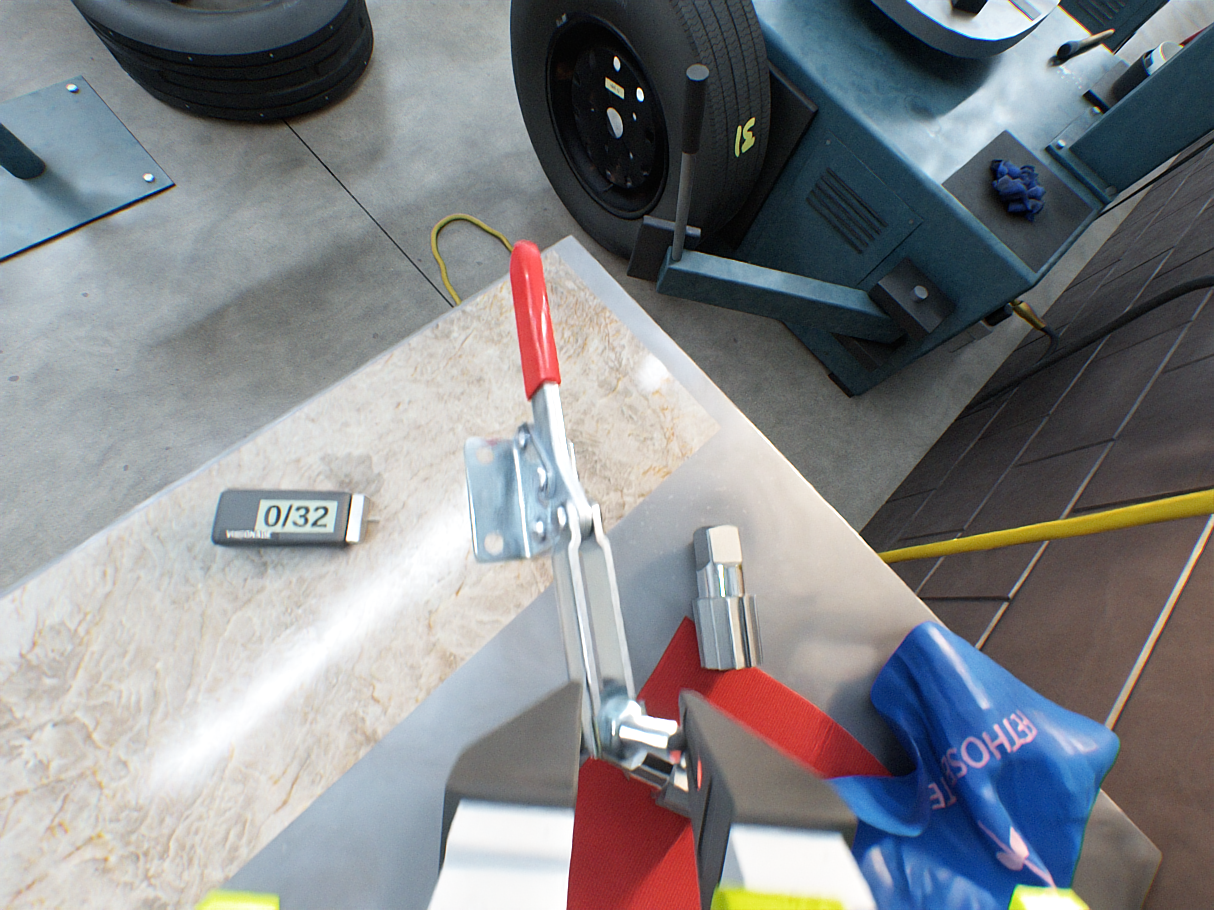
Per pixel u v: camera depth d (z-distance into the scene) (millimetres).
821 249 1265
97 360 1177
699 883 114
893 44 1100
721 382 1471
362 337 1311
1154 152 1000
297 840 289
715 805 111
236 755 295
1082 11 2015
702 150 1013
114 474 1117
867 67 1061
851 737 362
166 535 320
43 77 1354
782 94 1077
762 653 369
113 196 1288
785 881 89
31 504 1072
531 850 89
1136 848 379
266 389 1229
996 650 689
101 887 268
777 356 1533
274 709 305
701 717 139
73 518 1079
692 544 383
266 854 285
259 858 284
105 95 1372
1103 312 1389
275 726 302
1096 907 361
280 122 1448
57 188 1267
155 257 1271
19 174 1245
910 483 1420
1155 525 661
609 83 1144
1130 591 608
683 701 152
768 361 1522
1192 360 898
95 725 287
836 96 1024
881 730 369
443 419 374
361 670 319
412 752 312
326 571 331
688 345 1486
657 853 320
